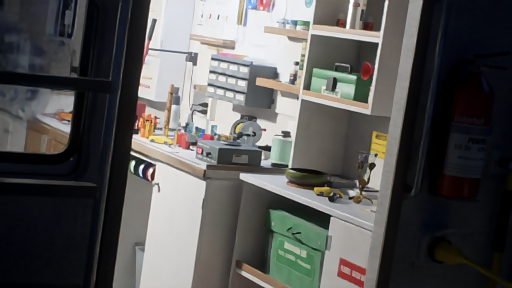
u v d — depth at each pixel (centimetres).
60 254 297.0
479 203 358.9
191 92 625.9
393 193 341.1
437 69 333.7
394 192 341.2
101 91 277.5
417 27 335.5
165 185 502.7
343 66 456.7
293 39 529.1
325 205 409.5
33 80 269.2
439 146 343.5
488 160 357.6
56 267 297.1
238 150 475.5
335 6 471.9
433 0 335.7
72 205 296.2
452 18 341.7
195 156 490.0
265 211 473.5
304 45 504.3
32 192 273.8
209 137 543.7
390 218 342.2
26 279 293.9
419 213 348.7
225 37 591.3
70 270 299.0
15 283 281.3
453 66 344.2
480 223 360.5
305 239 434.2
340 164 486.6
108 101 281.4
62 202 294.7
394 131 342.7
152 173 536.5
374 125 468.0
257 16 562.0
